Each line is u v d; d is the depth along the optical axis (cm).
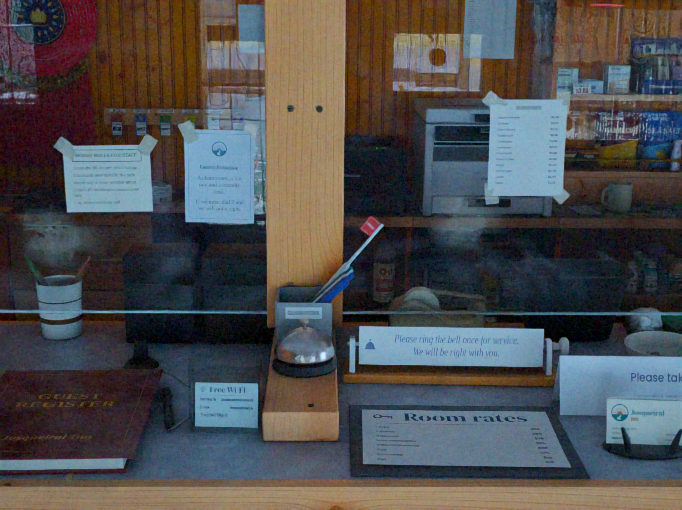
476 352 129.9
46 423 111.6
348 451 109.8
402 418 118.0
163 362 136.8
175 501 101.4
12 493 100.8
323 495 101.5
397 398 124.9
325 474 104.3
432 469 105.0
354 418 117.9
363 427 115.2
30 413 114.2
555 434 113.8
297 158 133.7
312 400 114.4
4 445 105.9
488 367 132.8
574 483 102.9
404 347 130.1
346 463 106.9
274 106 131.8
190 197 136.7
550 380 129.1
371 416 118.4
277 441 112.1
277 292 134.9
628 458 108.8
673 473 105.3
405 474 103.8
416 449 109.6
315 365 122.2
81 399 118.5
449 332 129.9
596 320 145.2
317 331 124.5
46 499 101.0
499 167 136.5
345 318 350.9
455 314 150.0
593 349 143.8
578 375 120.5
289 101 131.7
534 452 109.2
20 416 113.4
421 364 130.1
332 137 133.0
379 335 130.0
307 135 132.9
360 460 107.0
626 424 111.0
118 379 125.0
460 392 127.1
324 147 133.4
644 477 104.3
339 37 129.6
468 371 131.2
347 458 108.1
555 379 123.0
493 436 113.3
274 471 104.8
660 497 102.3
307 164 133.9
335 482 102.5
